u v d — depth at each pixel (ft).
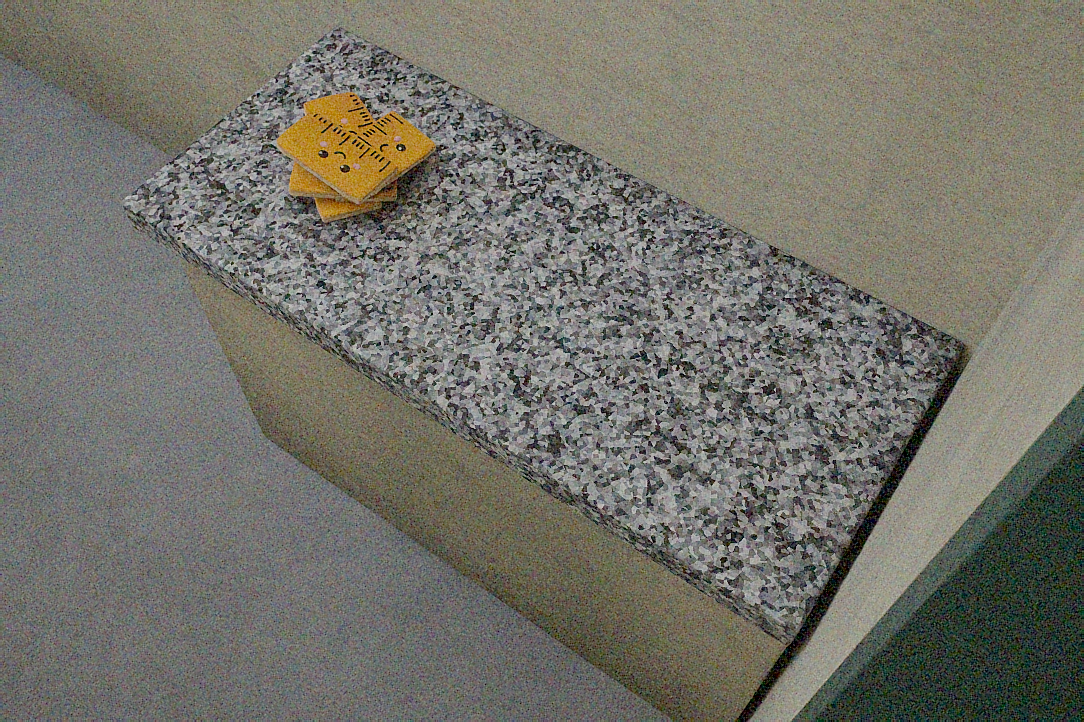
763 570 2.564
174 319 4.951
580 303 3.013
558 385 2.860
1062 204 2.421
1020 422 0.963
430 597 4.192
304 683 4.004
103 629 4.123
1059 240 2.061
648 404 2.826
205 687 3.997
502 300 3.020
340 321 2.981
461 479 3.376
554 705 3.956
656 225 3.175
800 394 2.842
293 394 3.838
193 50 4.504
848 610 1.779
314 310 3.002
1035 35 2.166
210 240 3.147
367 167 3.093
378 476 3.942
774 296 3.025
